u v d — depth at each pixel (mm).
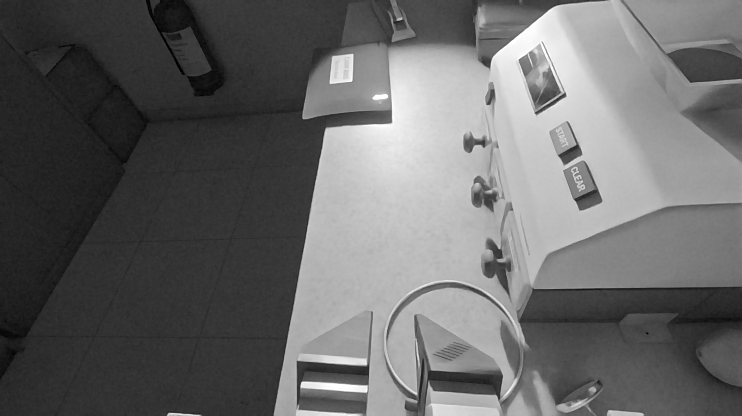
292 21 1660
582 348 428
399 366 442
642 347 421
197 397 1185
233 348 1268
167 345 1305
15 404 1244
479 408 117
